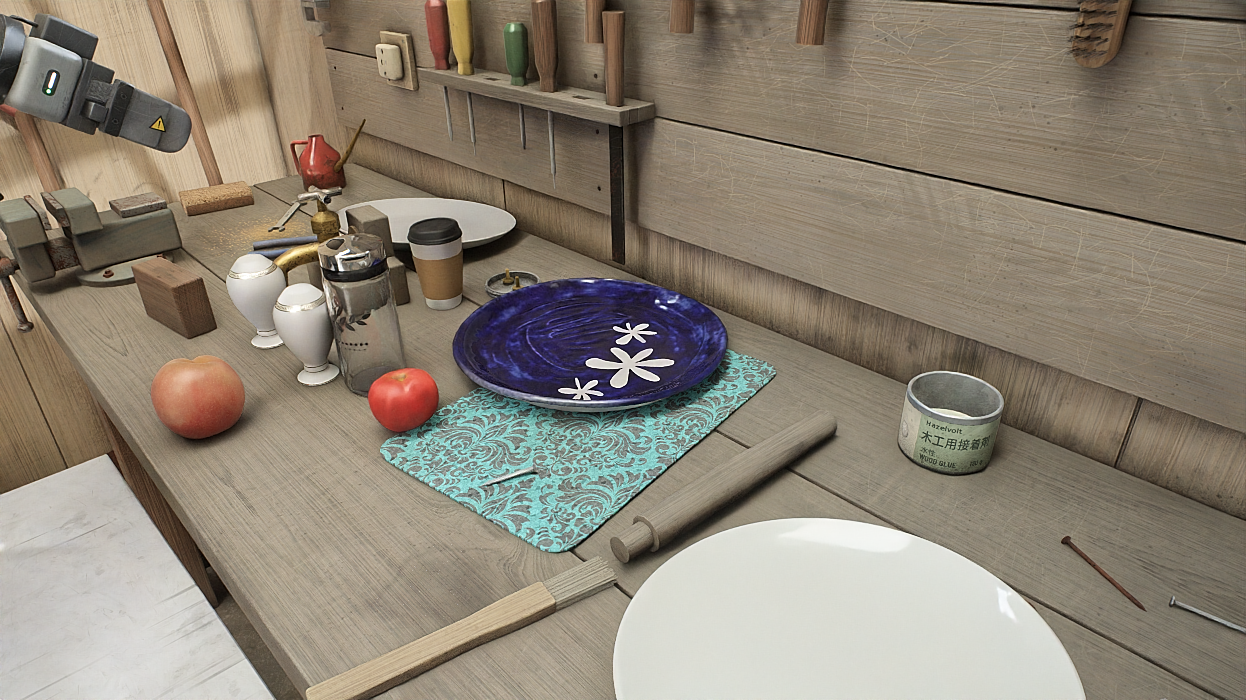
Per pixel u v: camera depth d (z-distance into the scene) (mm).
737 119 852
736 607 559
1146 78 571
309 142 1418
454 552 624
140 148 1686
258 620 581
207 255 1186
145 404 823
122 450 1416
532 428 765
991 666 495
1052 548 615
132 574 734
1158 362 631
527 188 1210
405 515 663
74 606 700
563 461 718
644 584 562
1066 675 468
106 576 732
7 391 1670
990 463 710
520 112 1063
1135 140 590
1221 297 584
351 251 752
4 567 744
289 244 1208
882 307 801
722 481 647
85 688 625
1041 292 679
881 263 784
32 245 1013
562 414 786
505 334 908
